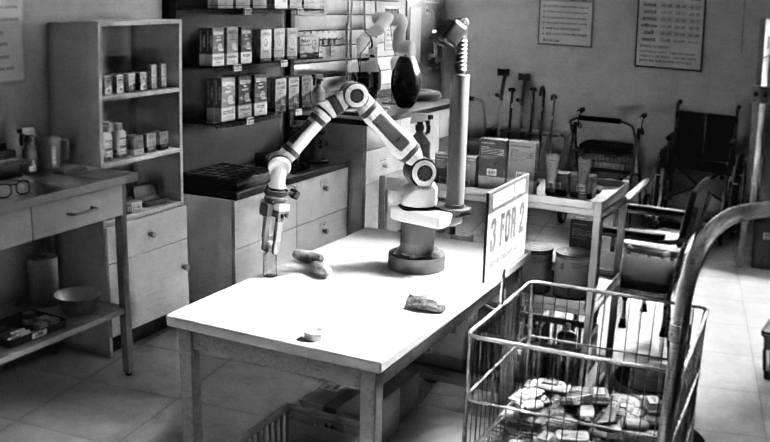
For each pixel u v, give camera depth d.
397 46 6.144
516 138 7.437
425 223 2.605
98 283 3.878
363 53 5.795
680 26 6.642
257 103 4.789
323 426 2.795
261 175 4.631
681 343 1.606
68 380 3.681
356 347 2.083
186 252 4.312
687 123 6.478
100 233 3.813
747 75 6.500
